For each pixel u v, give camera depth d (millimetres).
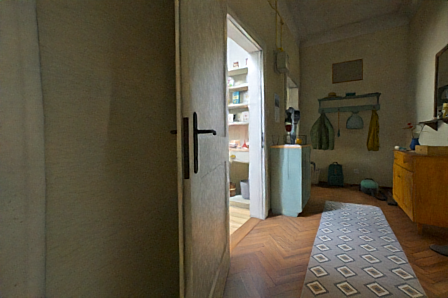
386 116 3797
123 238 922
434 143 2555
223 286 1310
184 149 709
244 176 3329
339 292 1304
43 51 686
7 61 607
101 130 838
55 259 714
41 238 659
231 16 1741
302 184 2589
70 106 746
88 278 803
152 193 1060
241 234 2083
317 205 2936
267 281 1410
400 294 1300
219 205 1273
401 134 3699
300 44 4493
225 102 1463
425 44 2882
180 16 701
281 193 2595
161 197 1113
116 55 894
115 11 893
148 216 1039
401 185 2439
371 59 3888
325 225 2263
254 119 2490
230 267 1565
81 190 776
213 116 1132
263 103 2428
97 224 826
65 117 733
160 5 1108
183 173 712
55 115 709
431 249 1779
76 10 768
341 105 4150
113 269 885
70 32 750
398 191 2580
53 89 705
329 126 4048
